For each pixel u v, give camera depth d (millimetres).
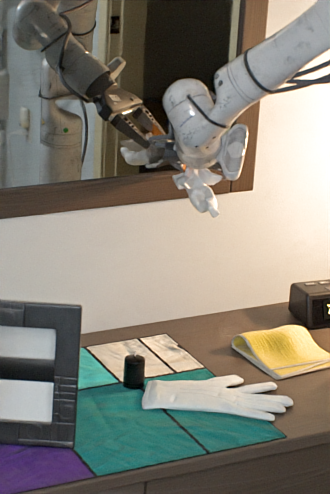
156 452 2151
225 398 2299
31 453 2126
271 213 2657
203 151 2185
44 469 2085
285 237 2692
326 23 1946
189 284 2627
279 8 2505
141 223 2531
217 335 2567
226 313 2662
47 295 2494
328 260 2761
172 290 2614
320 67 2038
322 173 2679
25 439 2135
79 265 2502
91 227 2486
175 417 2259
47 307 2104
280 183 2642
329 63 2029
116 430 2209
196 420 2254
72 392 2123
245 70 2023
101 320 2565
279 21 2515
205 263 2627
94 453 2137
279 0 2499
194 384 2333
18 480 2050
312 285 2644
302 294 2615
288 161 2632
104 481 2074
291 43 1979
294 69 2001
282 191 2650
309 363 2462
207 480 2181
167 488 2150
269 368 2434
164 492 2150
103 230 2500
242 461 2201
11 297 2461
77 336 2110
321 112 2628
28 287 2470
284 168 2634
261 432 2230
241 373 2426
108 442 2171
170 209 2549
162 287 2602
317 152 2656
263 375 2423
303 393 2368
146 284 2583
